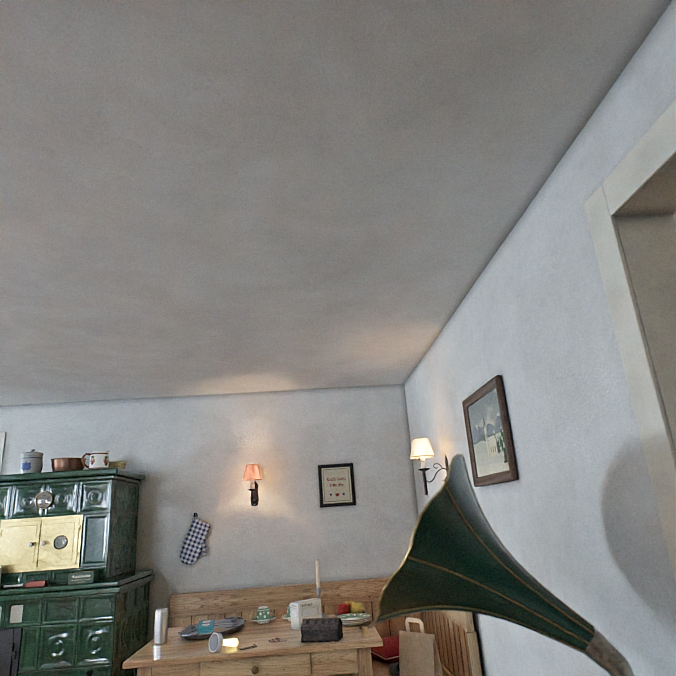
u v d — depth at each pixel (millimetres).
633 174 1214
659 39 1124
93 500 3299
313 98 1268
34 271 2001
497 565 1175
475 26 1108
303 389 4143
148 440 3979
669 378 1186
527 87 1281
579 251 1486
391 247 2011
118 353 2995
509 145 1484
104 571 3172
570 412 1581
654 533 1220
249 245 1923
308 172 1539
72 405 4034
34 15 1018
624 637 1360
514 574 1177
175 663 2460
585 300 1467
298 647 2505
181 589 3675
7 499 3275
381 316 2714
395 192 1666
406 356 3451
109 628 2989
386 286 2356
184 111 1280
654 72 1145
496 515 2256
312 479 3947
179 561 3730
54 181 1500
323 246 1968
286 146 1425
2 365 3060
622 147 1269
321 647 2508
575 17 1104
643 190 1210
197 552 3706
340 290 2364
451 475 1184
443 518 1136
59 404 4032
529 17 1096
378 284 2330
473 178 1623
